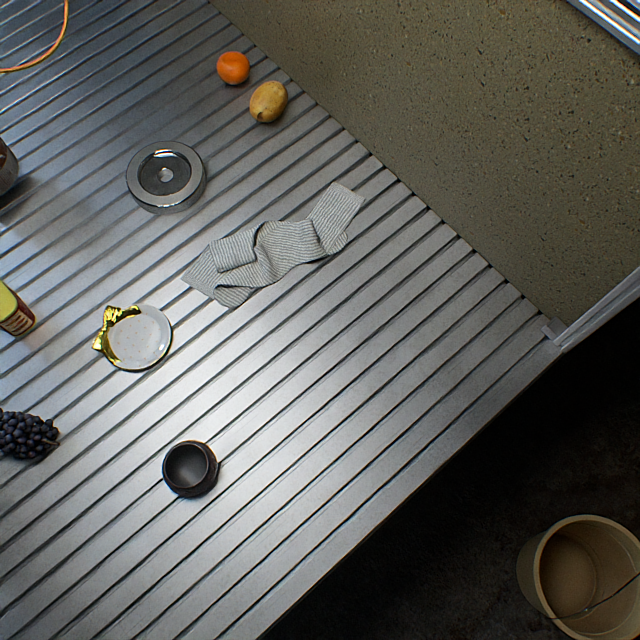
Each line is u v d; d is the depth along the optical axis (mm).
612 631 1417
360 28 968
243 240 1109
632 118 680
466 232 1111
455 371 1047
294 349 1062
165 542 966
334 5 983
